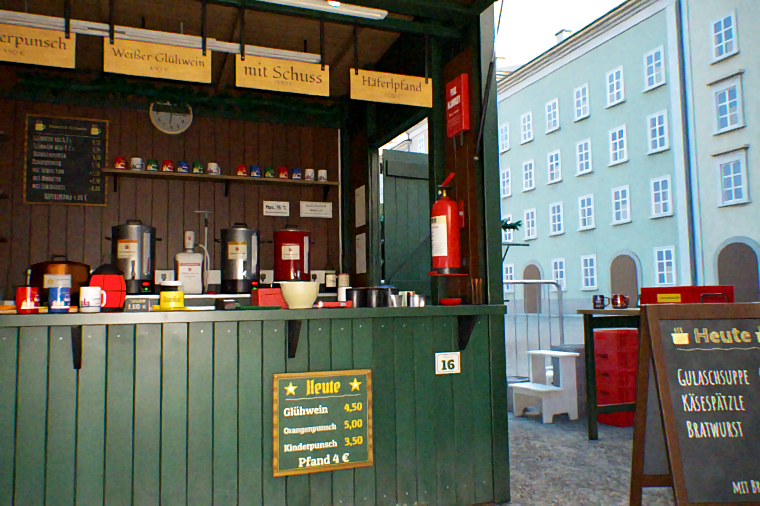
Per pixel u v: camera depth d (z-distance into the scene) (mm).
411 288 4335
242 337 2416
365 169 4380
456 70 3237
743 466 2122
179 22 3732
